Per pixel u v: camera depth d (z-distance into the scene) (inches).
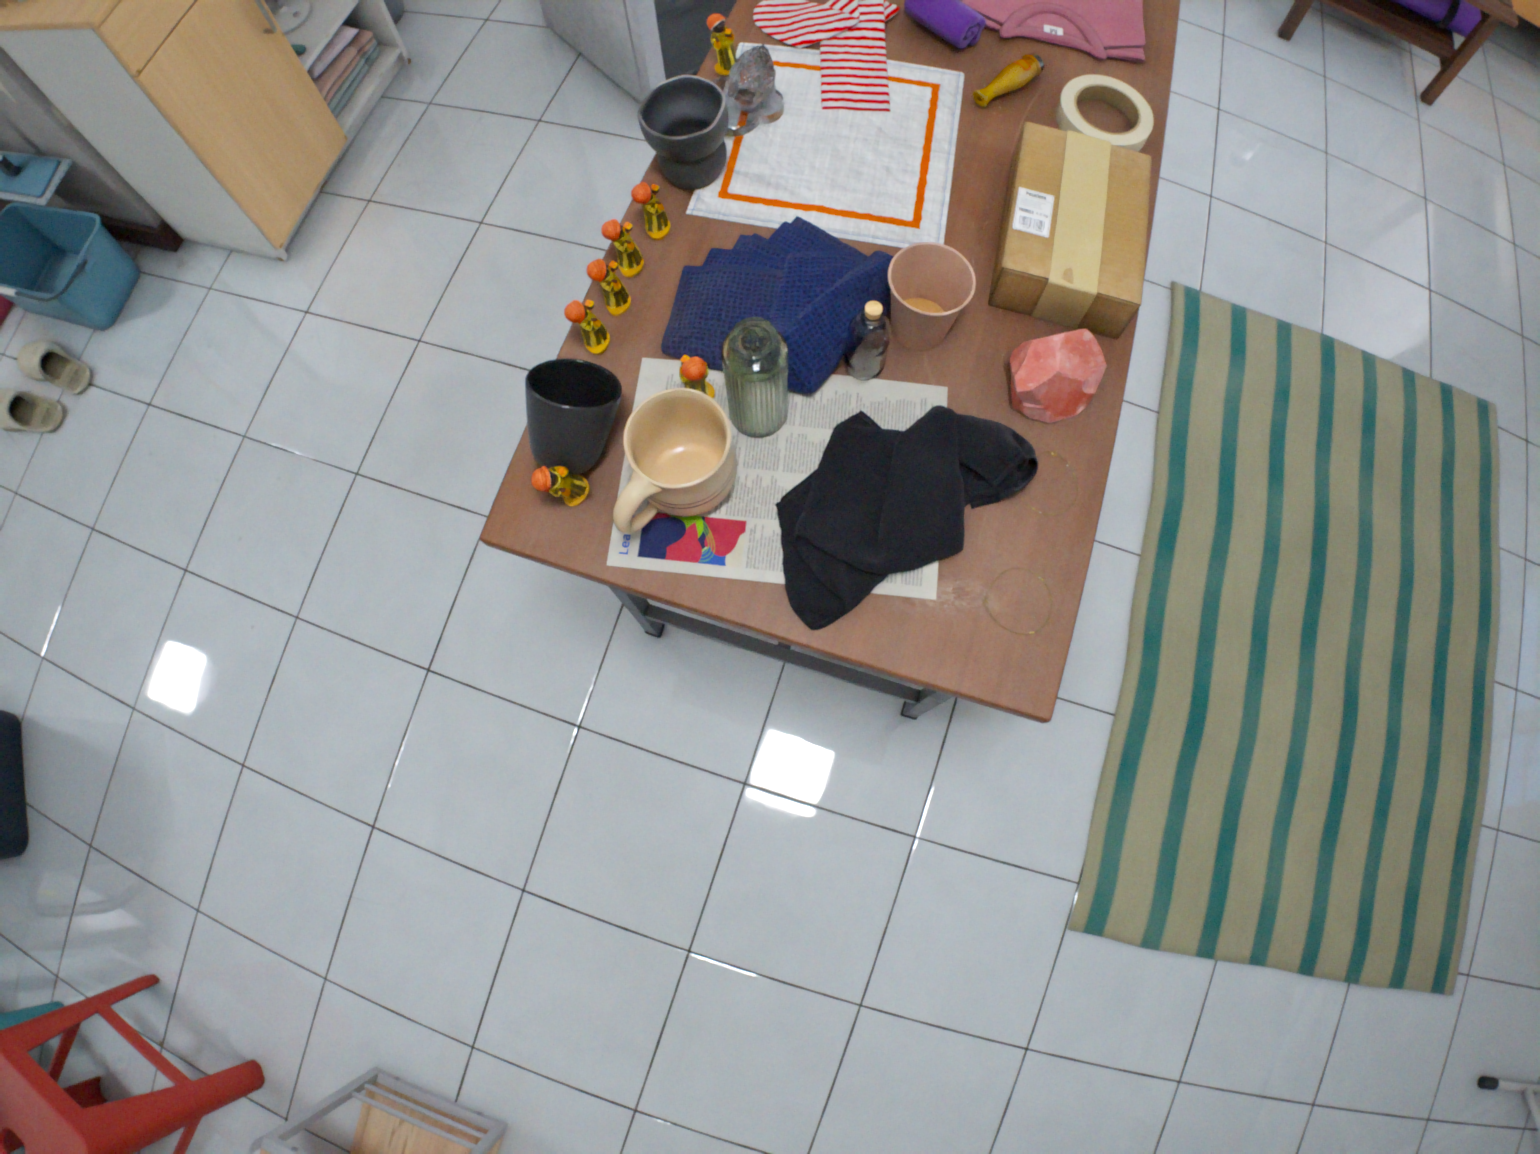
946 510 30.44
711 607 30.72
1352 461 62.86
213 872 55.34
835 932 54.91
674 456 31.78
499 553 61.24
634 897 55.47
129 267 66.16
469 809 56.82
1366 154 71.25
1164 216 68.54
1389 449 63.16
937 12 35.59
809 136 35.77
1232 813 56.32
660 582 30.94
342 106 68.39
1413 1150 49.47
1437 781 56.46
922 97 36.39
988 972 54.13
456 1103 51.56
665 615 52.83
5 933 53.40
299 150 63.05
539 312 66.04
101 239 61.43
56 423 63.77
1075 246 31.25
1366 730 57.58
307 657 59.35
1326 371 64.72
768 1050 52.95
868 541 30.67
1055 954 54.35
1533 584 60.45
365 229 68.45
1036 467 31.07
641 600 50.93
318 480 62.73
